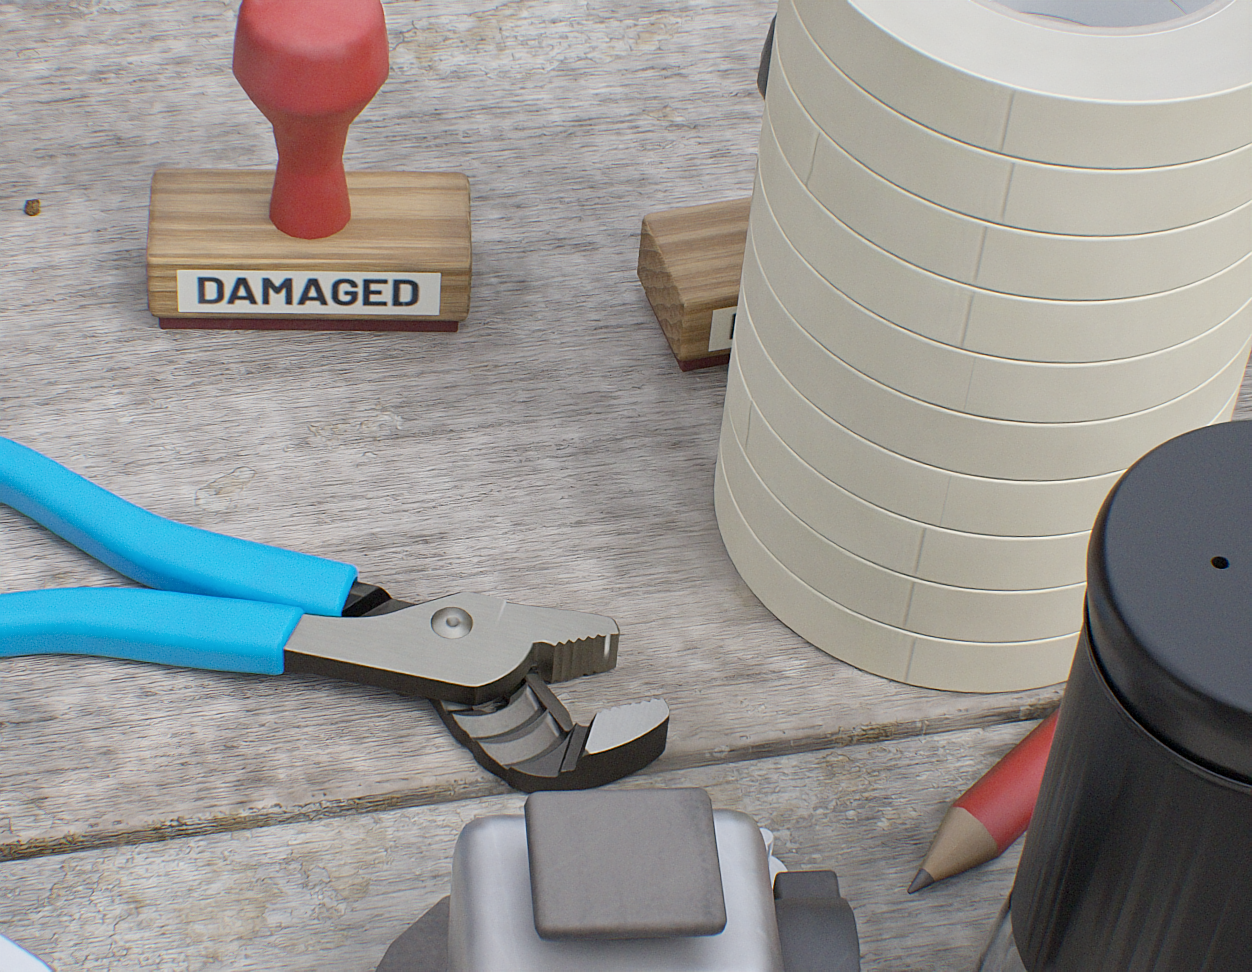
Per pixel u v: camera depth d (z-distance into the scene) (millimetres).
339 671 573
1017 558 564
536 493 617
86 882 549
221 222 631
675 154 686
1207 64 498
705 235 638
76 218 660
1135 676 445
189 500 610
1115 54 498
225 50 699
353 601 583
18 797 560
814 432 562
